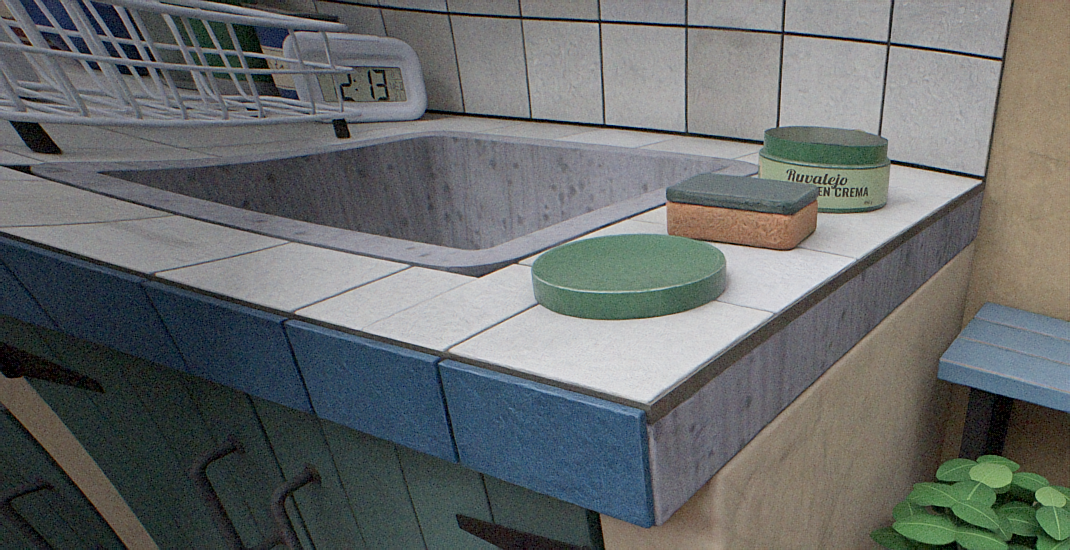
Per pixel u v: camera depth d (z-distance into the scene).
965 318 0.816
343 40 0.726
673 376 0.305
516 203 0.741
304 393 0.354
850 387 0.516
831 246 0.473
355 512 0.502
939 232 0.616
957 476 0.648
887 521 0.741
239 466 0.533
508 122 0.820
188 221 0.430
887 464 0.677
